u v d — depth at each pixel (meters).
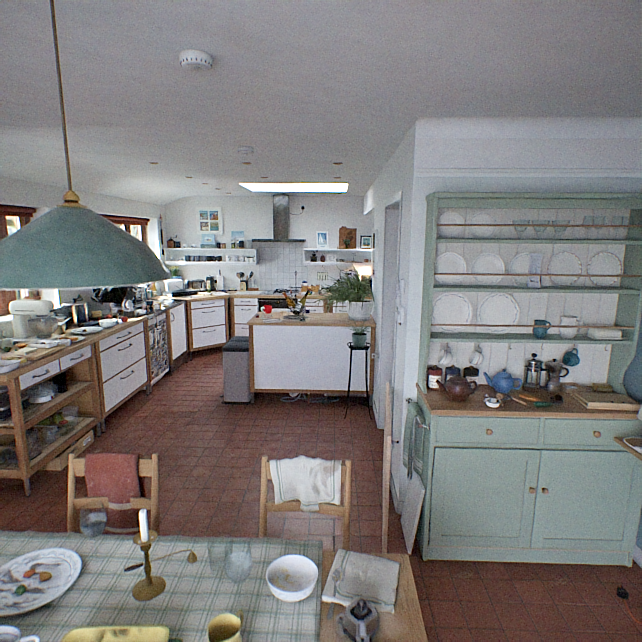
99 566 1.392
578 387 2.630
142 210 6.263
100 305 5.173
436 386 2.588
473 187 2.502
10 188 3.717
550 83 1.826
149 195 6.136
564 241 2.351
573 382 2.668
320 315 5.014
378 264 4.444
